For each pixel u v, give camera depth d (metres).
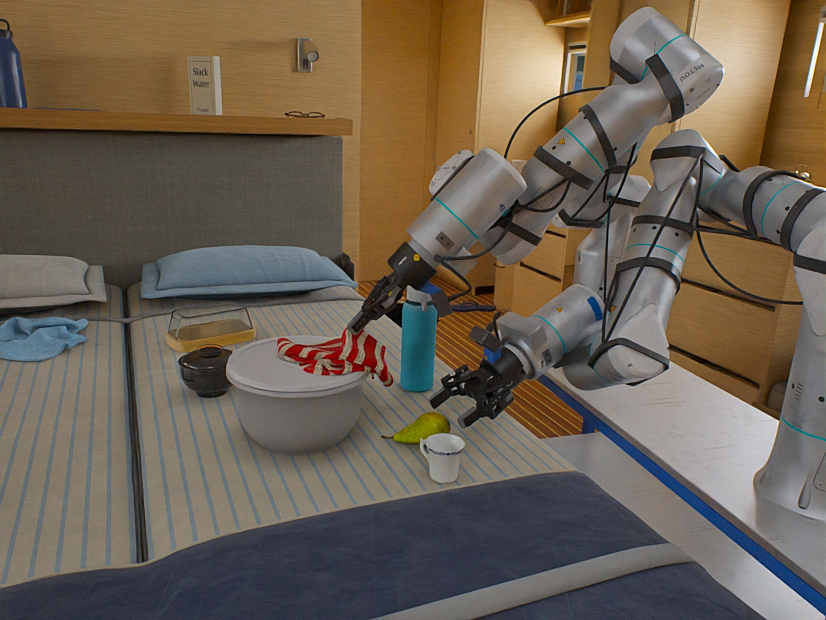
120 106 2.081
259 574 0.816
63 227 2.083
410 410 1.288
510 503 0.979
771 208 1.099
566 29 4.094
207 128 2.045
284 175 2.301
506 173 1.045
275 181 2.295
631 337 1.100
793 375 0.998
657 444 1.185
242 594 0.782
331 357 1.082
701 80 1.078
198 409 1.262
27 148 1.988
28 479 1.021
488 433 1.211
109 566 0.840
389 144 4.287
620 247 1.482
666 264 1.155
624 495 1.489
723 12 2.451
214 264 1.920
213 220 2.252
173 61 2.103
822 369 0.947
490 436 1.200
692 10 2.405
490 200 1.053
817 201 1.044
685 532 1.367
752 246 2.080
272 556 0.848
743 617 0.784
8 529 0.903
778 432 1.035
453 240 1.064
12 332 1.559
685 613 0.781
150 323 1.745
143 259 2.201
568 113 4.134
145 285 1.895
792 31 2.674
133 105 2.094
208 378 1.268
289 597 0.782
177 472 1.056
